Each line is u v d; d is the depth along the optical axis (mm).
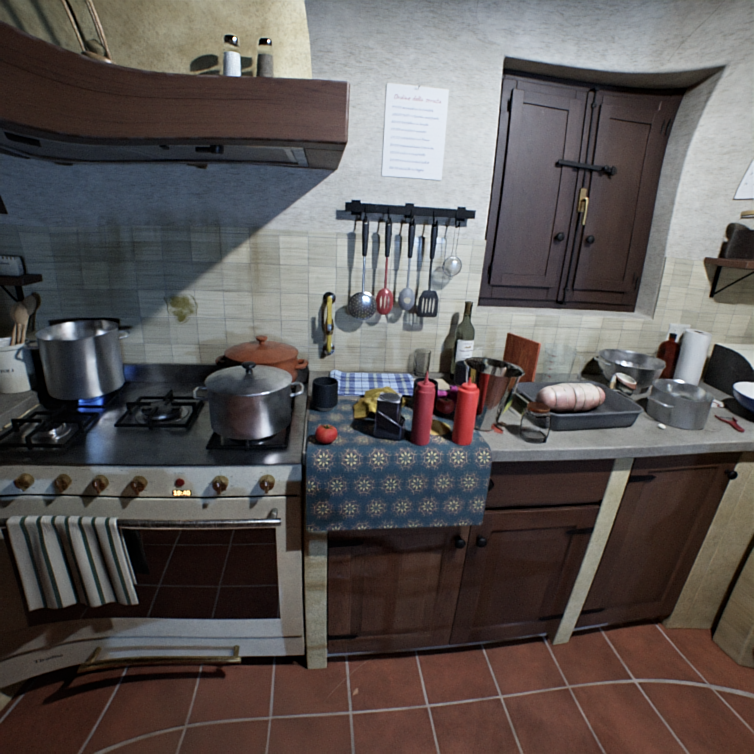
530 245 1717
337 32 1294
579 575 1448
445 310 1664
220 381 1149
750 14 1445
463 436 1171
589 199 1669
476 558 1353
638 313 1879
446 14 1309
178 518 1157
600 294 1839
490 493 1268
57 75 790
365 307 1543
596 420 1307
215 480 1111
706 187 1616
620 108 1552
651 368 1693
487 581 1404
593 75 1472
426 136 1441
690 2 1403
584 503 1436
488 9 1318
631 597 1543
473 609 1438
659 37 1416
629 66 1429
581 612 1527
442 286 1629
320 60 1319
